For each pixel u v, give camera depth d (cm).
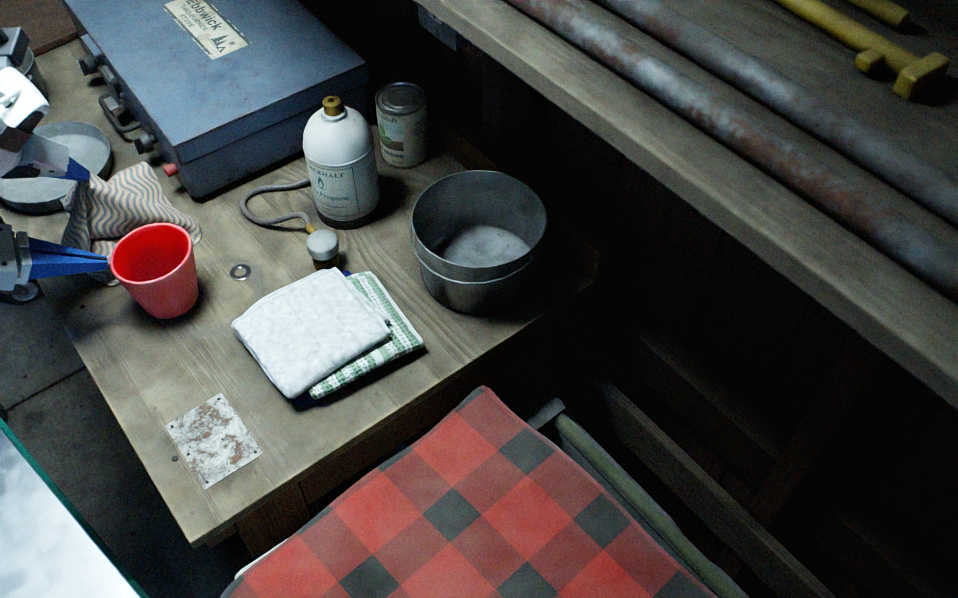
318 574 82.8
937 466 96.2
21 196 129.7
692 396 123.5
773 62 56.0
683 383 123.7
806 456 100.8
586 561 83.9
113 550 177.2
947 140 51.0
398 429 110.6
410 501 88.1
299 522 109.9
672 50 57.0
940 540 101.8
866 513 109.2
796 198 48.0
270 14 137.5
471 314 113.9
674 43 56.0
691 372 123.5
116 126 134.8
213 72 127.9
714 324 118.3
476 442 92.3
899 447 100.1
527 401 124.7
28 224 126.1
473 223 122.5
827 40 57.6
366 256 120.7
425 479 89.9
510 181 115.0
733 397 120.7
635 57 53.2
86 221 112.2
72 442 193.6
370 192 120.7
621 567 83.6
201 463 100.5
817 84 54.5
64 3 143.8
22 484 103.3
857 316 43.6
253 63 129.1
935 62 53.0
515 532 85.6
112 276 118.9
